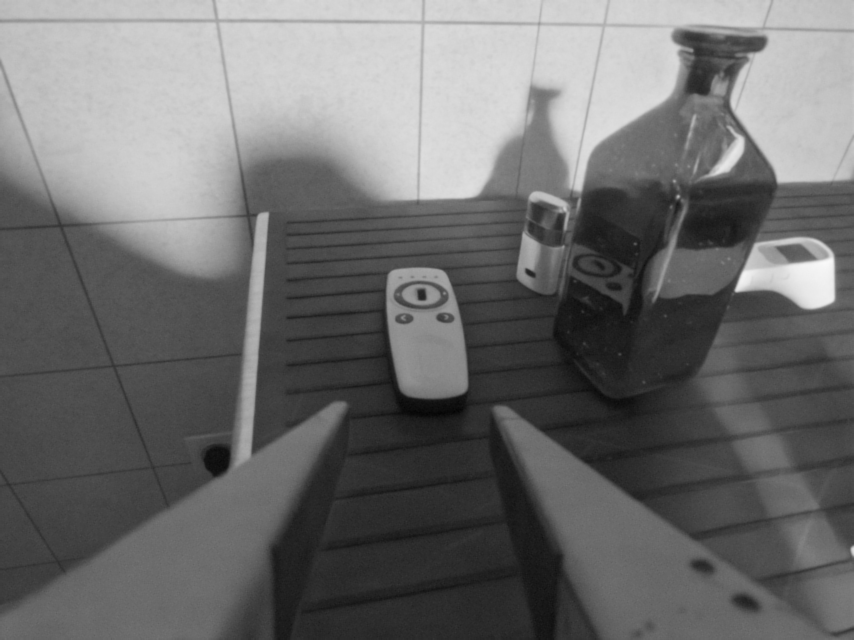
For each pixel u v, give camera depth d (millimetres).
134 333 691
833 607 224
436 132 620
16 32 491
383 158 625
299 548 98
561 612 82
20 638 59
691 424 309
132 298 663
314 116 584
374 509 257
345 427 154
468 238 491
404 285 379
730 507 264
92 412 748
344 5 530
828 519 259
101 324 675
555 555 83
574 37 590
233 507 92
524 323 385
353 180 633
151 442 800
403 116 603
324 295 406
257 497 96
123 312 672
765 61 648
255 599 75
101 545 907
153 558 75
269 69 550
